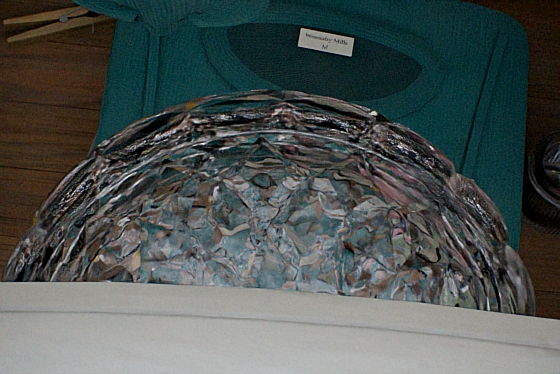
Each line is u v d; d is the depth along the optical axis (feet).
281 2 2.563
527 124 2.719
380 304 0.265
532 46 2.793
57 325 0.243
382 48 2.539
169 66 2.482
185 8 1.470
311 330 0.246
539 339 0.254
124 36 2.500
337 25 2.543
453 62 2.553
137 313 0.249
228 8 1.464
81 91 2.634
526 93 2.557
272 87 2.477
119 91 2.454
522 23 2.812
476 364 0.241
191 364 0.234
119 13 1.474
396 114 2.486
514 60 2.575
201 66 2.490
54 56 2.657
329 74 2.505
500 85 2.547
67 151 2.581
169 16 1.484
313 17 2.544
